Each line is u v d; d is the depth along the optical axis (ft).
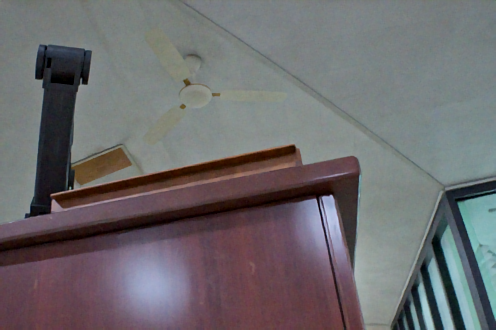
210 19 9.546
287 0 9.368
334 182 1.660
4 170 12.433
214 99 11.752
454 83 11.192
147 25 9.817
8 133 11.456
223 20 9.588
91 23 9.844
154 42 8.726
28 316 1.642
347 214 1.884
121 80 11.419
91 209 1.749
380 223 16.572
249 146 13.369
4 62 9.797
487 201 15.455
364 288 22.874
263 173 1.707
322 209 1.675
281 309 1.516
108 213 1.727
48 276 1.712
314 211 1.669
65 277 1.698
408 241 17.633
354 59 10.522
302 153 13.364
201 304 1.568
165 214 1.710
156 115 12.588
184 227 1.722
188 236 1.702
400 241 17.705
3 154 11.956
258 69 10.651
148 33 8.526
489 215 16.344
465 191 13.894
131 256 1.699
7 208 13.734
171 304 1.584
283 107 11.717
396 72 10.855
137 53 10.595
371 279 21.657
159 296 1.605
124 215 1.713
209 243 1.675
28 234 1.747
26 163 12.529
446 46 10.396
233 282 1.589
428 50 10.454
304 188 1.670
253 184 1.687
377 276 21.236
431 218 15.666
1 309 1.672
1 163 12.185
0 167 12.289
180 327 1.539
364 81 10.986
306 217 1.663
